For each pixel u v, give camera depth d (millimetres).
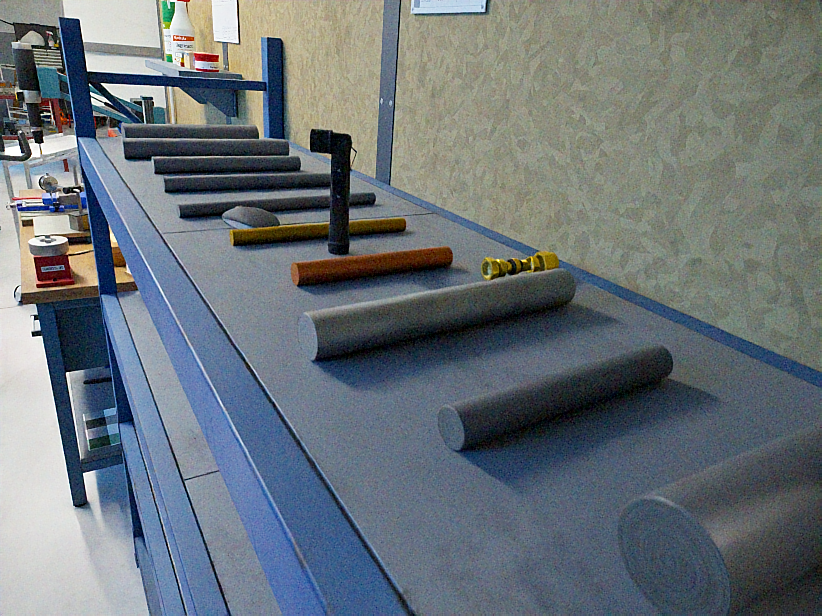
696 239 637
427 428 414
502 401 401
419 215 967
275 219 819
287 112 1613
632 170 693
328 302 607
